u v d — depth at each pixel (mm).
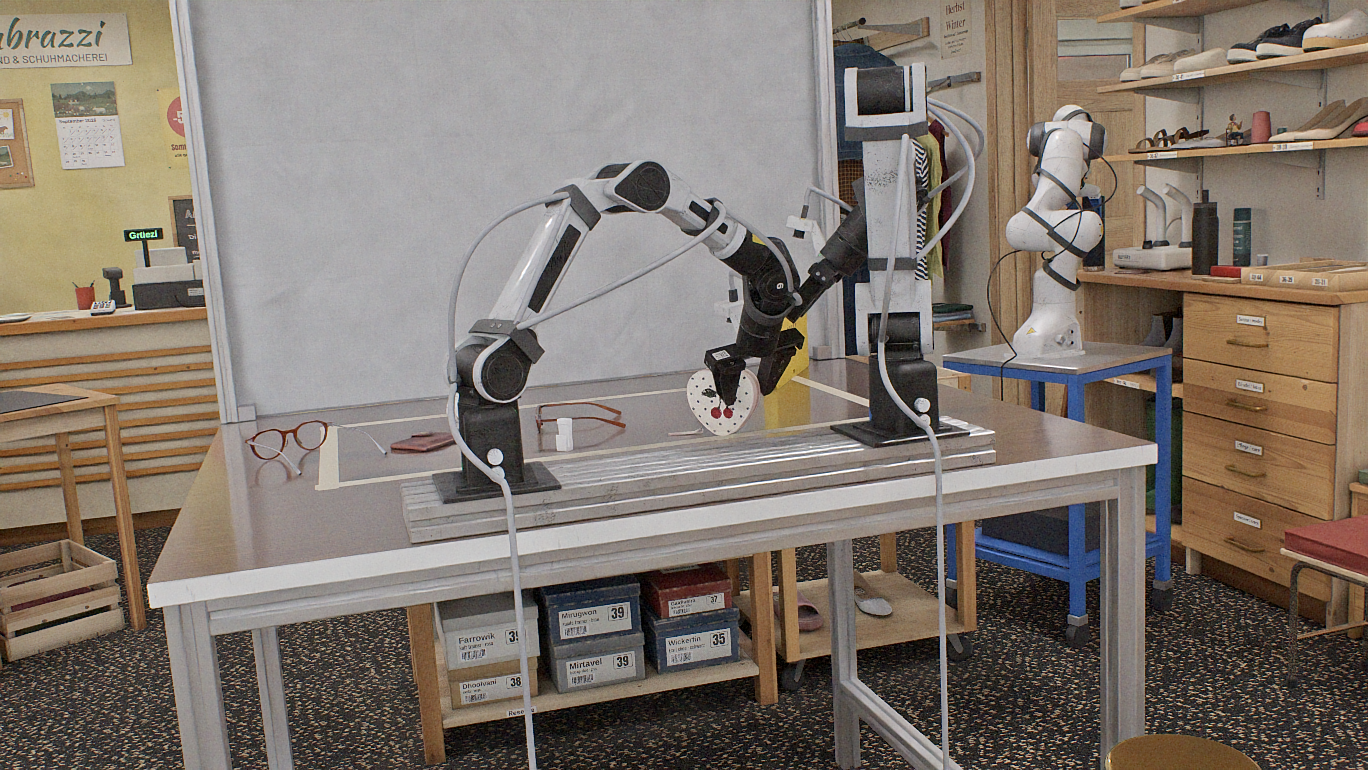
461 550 1270
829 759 2609
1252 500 3304
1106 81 5321
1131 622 1560
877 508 1419
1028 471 1461
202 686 1222
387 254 2160
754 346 1615
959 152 5599
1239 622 3230
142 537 4811
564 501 1315
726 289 2354
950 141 5671
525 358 1301
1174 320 3951
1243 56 3367
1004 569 3782
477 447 1281
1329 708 2697
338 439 1876
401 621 3649
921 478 1419
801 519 1392
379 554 1246
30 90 6010
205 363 4869
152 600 1187
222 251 2076
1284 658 2981
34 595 3540
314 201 2109
